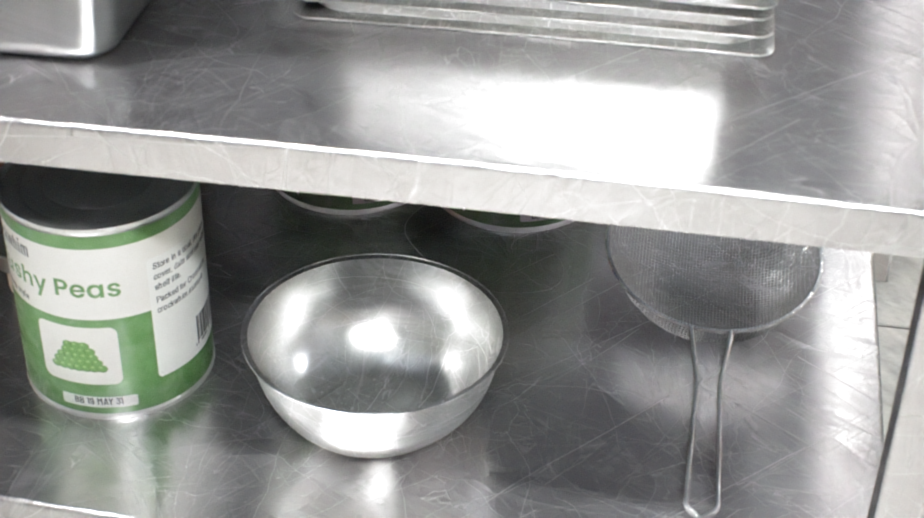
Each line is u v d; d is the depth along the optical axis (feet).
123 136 3.245
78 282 3.922
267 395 3.966
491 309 4.155
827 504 3.951
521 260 4.785
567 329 4.517
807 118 3.318
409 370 4.324
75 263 3.890
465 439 4.135
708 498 3.967
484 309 4.187
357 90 3.377
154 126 3.248
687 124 3.286
